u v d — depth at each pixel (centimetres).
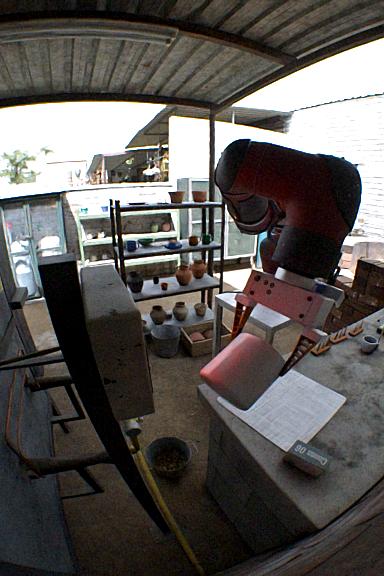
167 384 178.3
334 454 45.1
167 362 204.4
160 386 175.9
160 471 97.1
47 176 1087.9
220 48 114.9
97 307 22.5
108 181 1227.0
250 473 53.8
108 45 100.4
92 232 350.1
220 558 56.0
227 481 70.1
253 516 55.0
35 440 70.2
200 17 81.3
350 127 319.2
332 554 9.1
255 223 58.9
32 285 305.3
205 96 195.0
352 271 220.8
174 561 54.3
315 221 28.1
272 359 30.8
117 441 35.3
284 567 13.2
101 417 32.2
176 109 342.9
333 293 36.6
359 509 22.1
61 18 60.7
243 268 452.4
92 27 69.0
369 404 59.0
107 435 33.9
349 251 193.8
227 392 28.3
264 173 29.7
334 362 80.9
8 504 30.9
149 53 115.8
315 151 396.9
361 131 304.7
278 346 224.4
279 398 66.5
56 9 58.4
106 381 22.9
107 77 144.4
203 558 56.2
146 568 49.4
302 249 28.9
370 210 331.4
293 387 70.6
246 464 55.3
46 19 58.0
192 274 251.7
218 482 79.2
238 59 126.2
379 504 15.3
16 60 90.6
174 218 397.2
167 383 179.4
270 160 29.0
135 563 51.5
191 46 113.0
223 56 123.1
